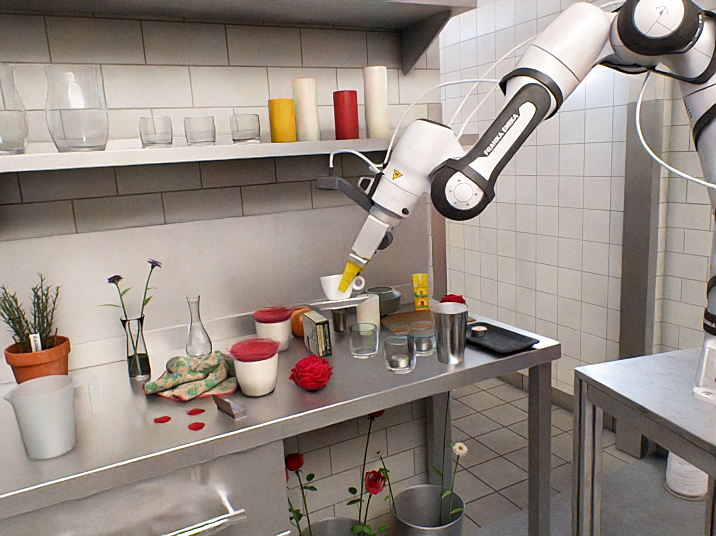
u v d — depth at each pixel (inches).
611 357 106.30
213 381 47.13
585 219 107.12
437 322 49.80
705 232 87.65
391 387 46.31
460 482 95.18
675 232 91.90
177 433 40.57
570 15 37.84
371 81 58.17
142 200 55.75
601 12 37.58
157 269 57.12
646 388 41.12
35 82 50.28
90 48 51.84
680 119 88.61
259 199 61.15
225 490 41.29
